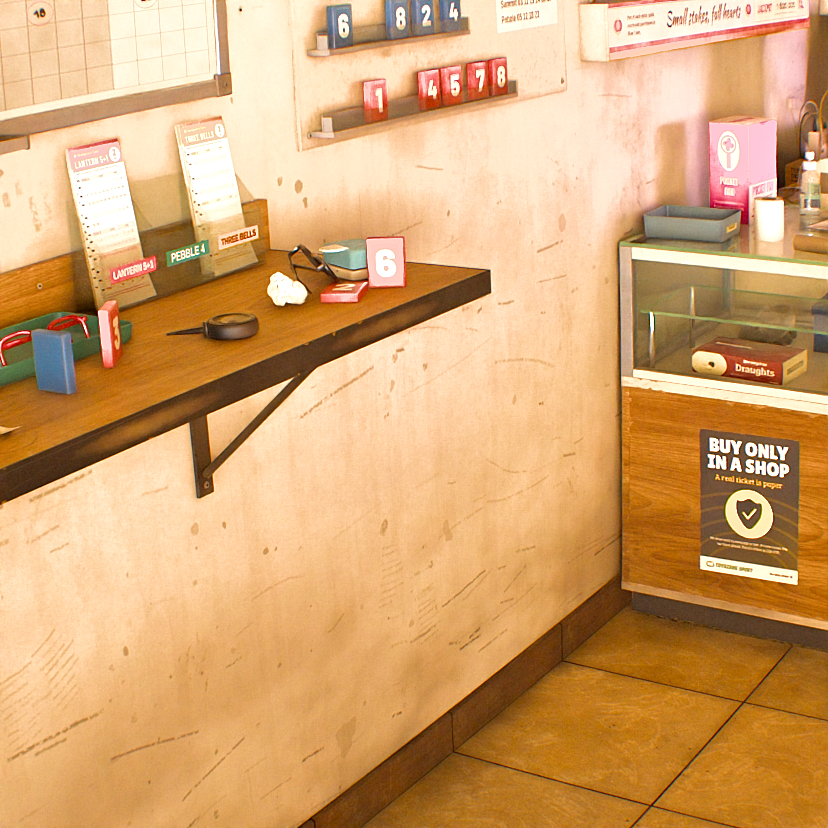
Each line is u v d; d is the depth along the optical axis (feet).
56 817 6.142
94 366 5.075
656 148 10.067
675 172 10.371
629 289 9.670
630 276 9.638
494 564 8.956
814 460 9.273
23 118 5.423
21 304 5.565
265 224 6.694
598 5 8.842
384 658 8.097
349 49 6.855
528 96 8.505
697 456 9.738
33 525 5.848
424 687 8.485
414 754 8.433
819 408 9.155
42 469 4.254
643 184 9.964
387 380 7.765
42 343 4.764
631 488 10.087
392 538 8.003
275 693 7.324
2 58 5.302
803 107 11.945
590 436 9.783
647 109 9.880
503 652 9.204
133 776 6.525
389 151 7.504
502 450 8.848
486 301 8.473
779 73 11.870
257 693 7.204
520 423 8.984
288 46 6.736
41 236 5.677
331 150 7.112
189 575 6.678
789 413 9.281
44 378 4.805
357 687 7.918
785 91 12.028
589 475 9.848
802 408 9.221
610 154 9.508
